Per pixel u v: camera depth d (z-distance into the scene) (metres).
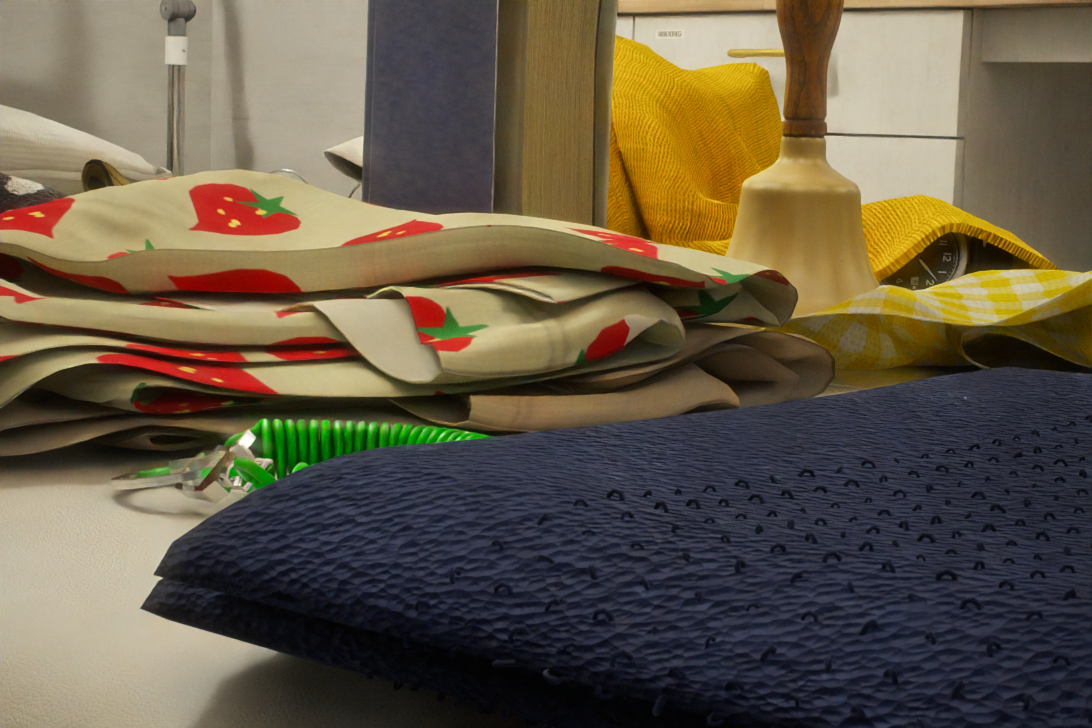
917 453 0.330
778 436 0.336
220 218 0.582
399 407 0.461
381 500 0.270
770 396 0.508
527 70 0.646
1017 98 2.334
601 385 0.458
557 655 0.228
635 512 0.265
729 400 0.463
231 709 0.275
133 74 3.861
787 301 0.545
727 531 0.259
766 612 0.229
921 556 0.246
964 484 0.309
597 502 0.269
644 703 0.231
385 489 0.274
